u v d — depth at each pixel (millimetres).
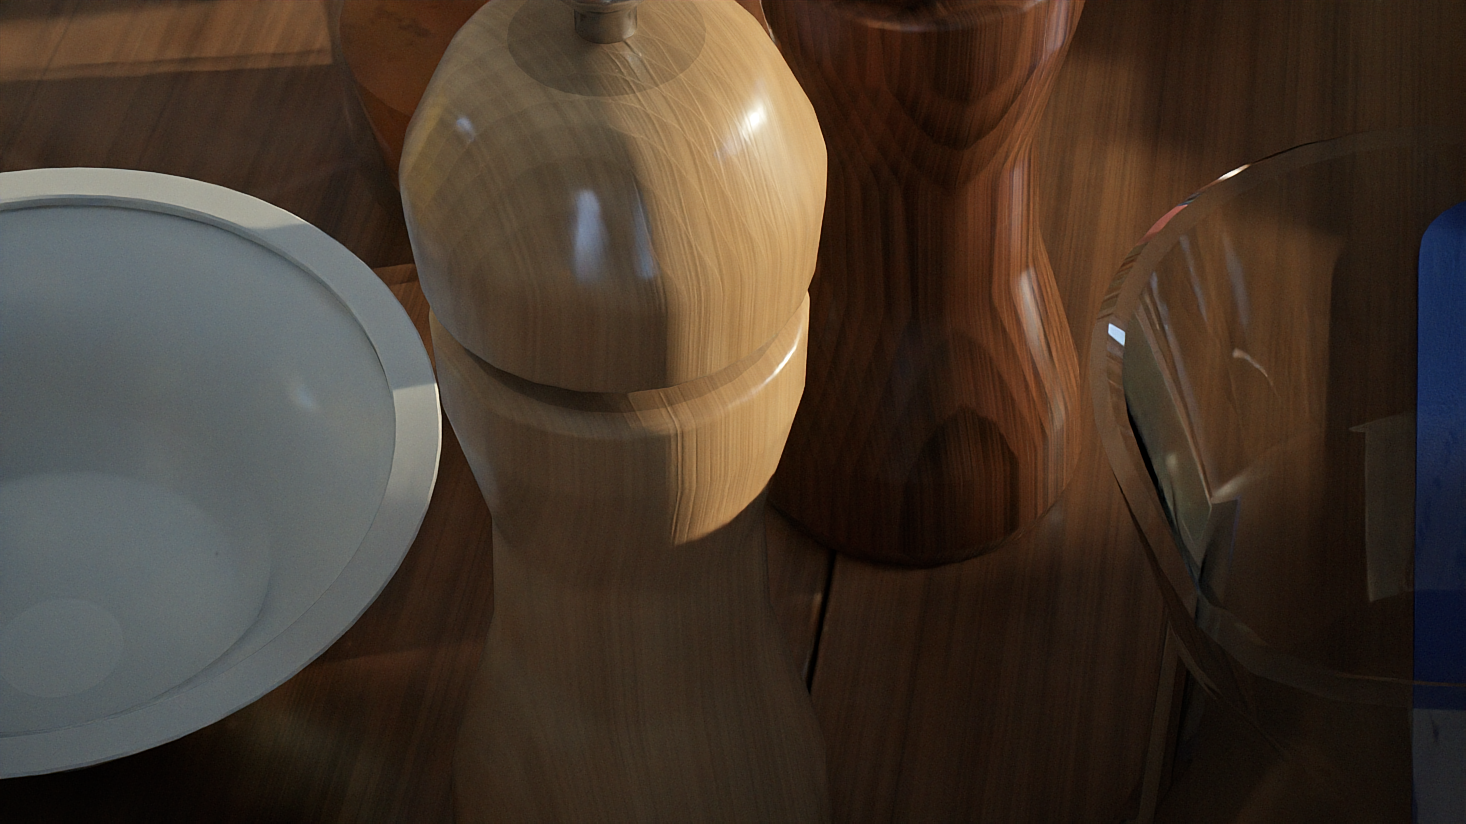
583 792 490
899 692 551
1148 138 654
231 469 570
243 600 559
